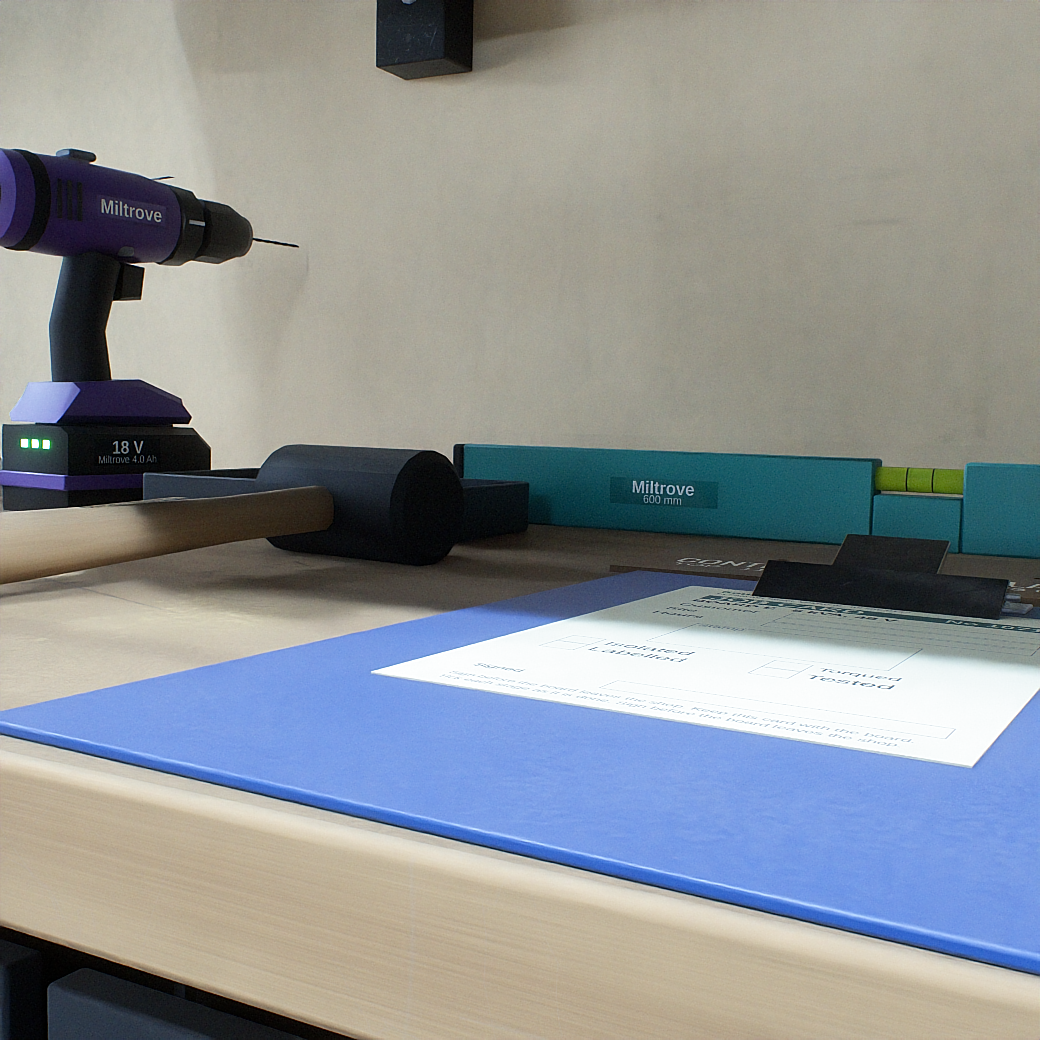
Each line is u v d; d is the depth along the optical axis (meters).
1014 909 0.174
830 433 0.805
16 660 0.340
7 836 0.247
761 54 0.812
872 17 0.777
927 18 0.761
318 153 0.986
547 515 0.795
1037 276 0.740
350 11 0.963
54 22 1.117
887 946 0.168
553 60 0.883
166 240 0.835
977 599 0.440
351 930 0.207
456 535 0.585
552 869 0.193
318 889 0.210
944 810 0.217
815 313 0.805
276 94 1.003
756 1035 0.174
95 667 0.333
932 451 0.775
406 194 0.949
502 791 0.222
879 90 0.777
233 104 1.024
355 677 0.314
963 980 0.161
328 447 0.599
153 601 0.448
